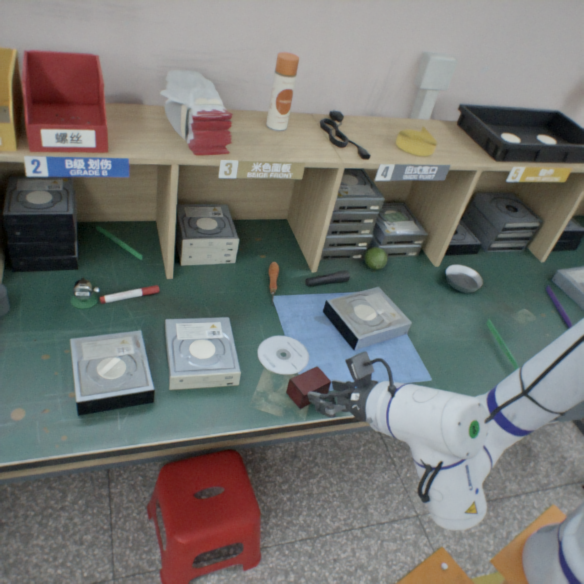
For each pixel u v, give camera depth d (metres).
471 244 1.734
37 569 1.598
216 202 1.621
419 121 1.612
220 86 1.464
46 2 1.229
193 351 1.203
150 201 1.558
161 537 1.727
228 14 1.350
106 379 1.109
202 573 1.614
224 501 1.588
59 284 1.344
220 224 1.505
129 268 1.431
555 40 1.648
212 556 1.711
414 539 1.868
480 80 1.670
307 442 2.081
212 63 1.418
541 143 1.487
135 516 1.761
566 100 1.810
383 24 1.472
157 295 1.375
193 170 1.530
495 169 1.479
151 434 1.081
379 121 1.559
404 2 1.448
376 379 1.291
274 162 1.276
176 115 1.288
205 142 1.219
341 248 1.594
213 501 1.582
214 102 1.231
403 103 1.651
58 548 1.650
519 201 1.829
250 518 1.562
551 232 1.755
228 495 1.603
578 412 1.542
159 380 1.181
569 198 1.681
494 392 0.996
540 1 1.551
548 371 0.850
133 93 1.415
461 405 0.873
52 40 1.283
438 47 1.560
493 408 0.986
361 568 1.764
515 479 2.122
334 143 1.382
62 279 1.358
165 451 1.748
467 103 1.713
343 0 1.402
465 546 1.882
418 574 1.769
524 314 1.581
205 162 1.230
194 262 1.482
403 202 1.770
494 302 1.598
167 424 1.104
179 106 1.243
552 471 2.181
